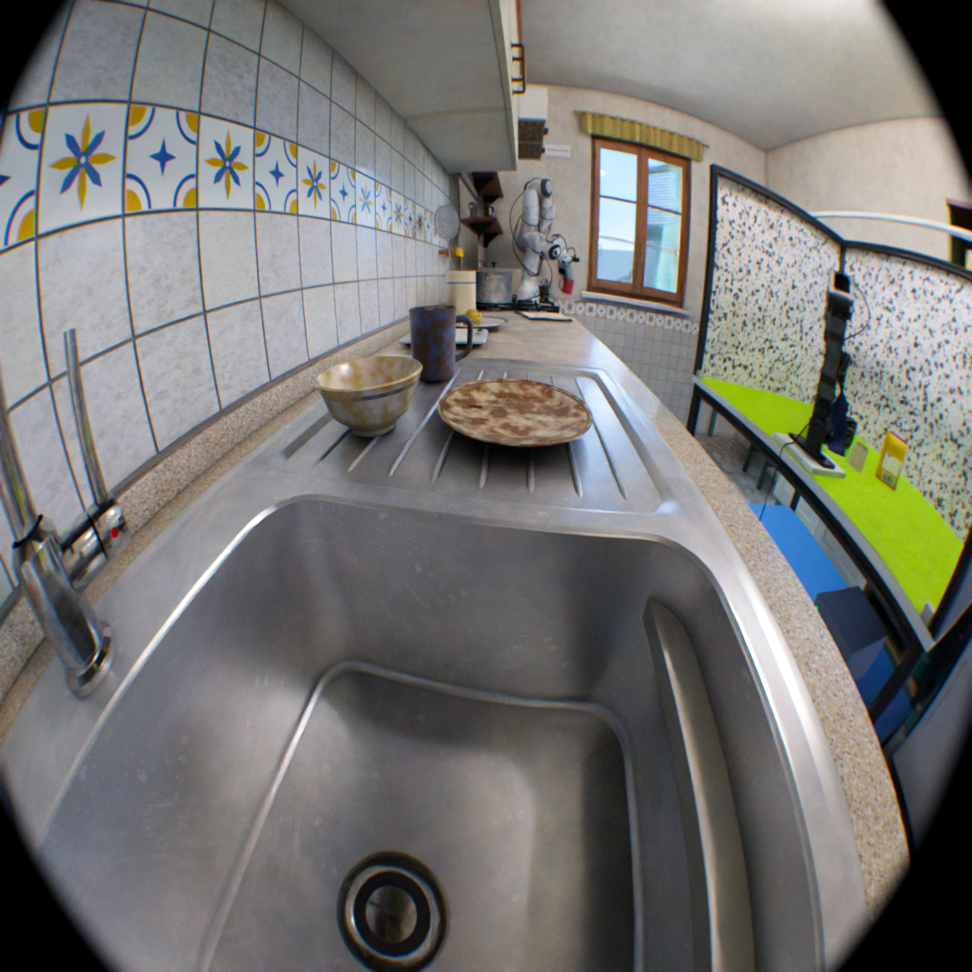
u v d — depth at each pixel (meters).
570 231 2.397
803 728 0.077
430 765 0.235
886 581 0.239
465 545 0.239
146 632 0.119
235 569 0.196
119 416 0.173
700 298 2.339
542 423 0.365
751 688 0.112
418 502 0.247
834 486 0.485
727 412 0.991
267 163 0.312
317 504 0.253
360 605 0.283
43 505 0.088
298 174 0.380
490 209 1.879
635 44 1.195
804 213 0.792
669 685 0.164
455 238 1.471
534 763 0.236
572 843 0.176
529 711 0.277
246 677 0.192
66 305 0.097
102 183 0.100
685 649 0.180
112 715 0.073
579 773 0.224
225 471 0.286
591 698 0.273
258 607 0.217
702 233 2.125
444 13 0.325
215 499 0.238
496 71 0.501
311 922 0.112
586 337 0.938
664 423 0.393
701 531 0.209
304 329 0.467
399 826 0.190
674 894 0.098
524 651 0.265
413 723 0.267
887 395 0.587
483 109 0.678
